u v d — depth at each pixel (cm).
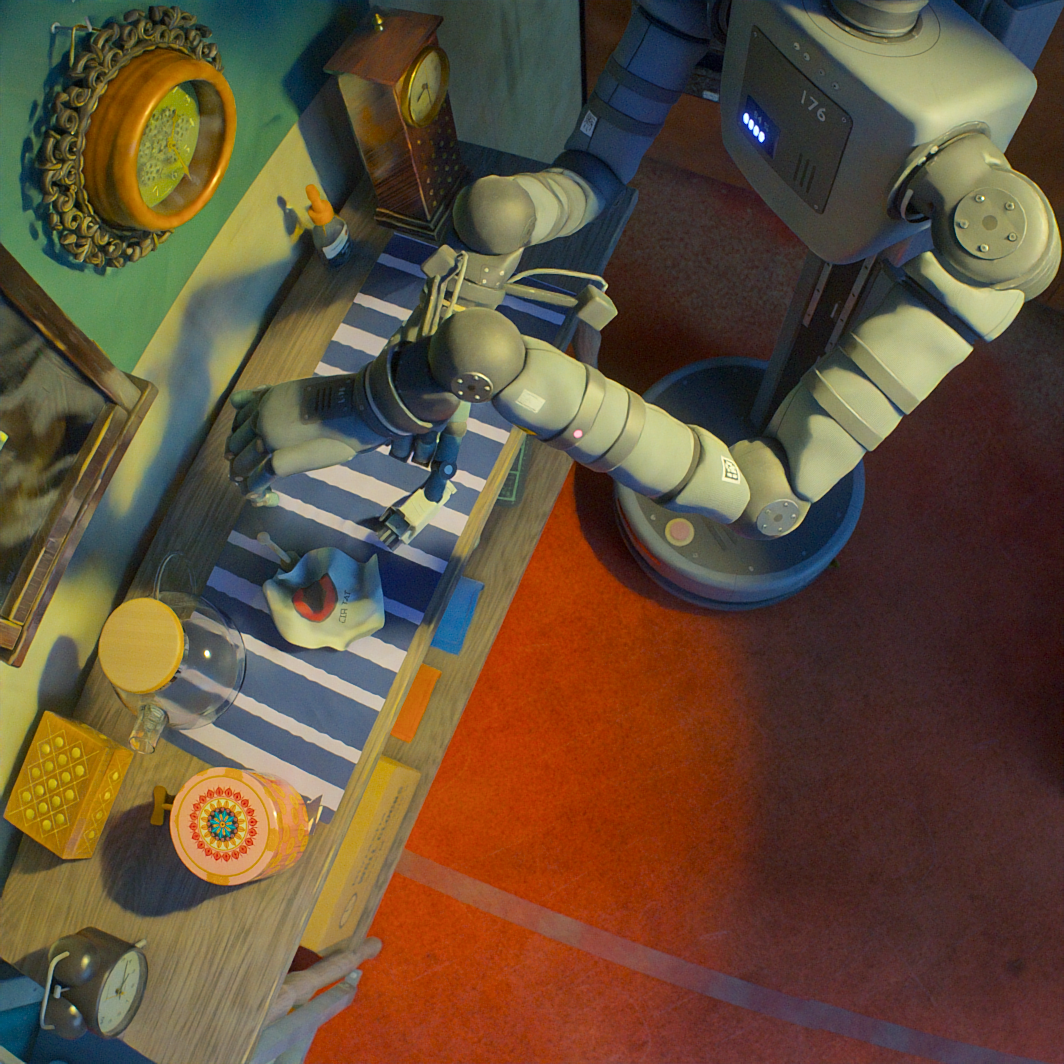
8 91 51.6
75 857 80.6
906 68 55.0
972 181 55.2
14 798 80.1
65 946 68.8
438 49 82.4
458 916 153.8
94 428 65.4
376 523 93.5
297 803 83.0
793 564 148.1
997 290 56.3
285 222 99.1
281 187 95.1
